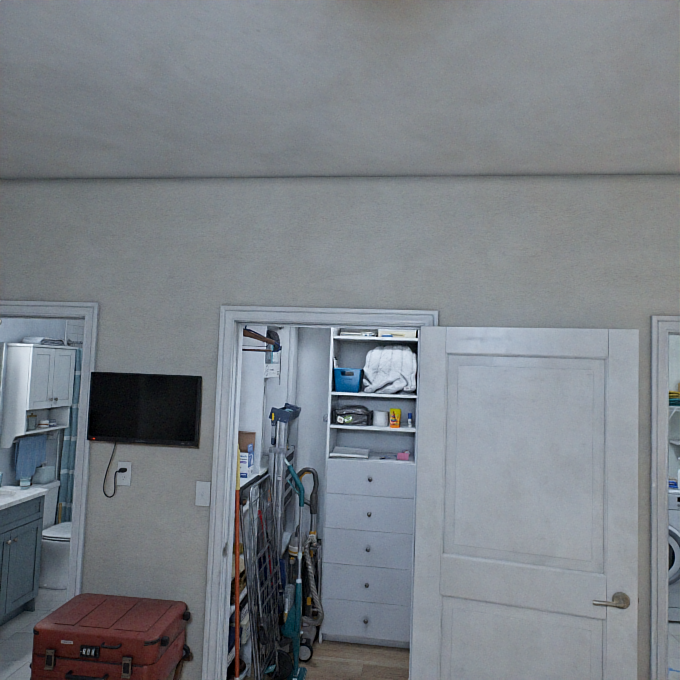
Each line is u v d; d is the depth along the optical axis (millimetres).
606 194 2395
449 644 2290
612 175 2397
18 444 4263
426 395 2381
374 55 1550
